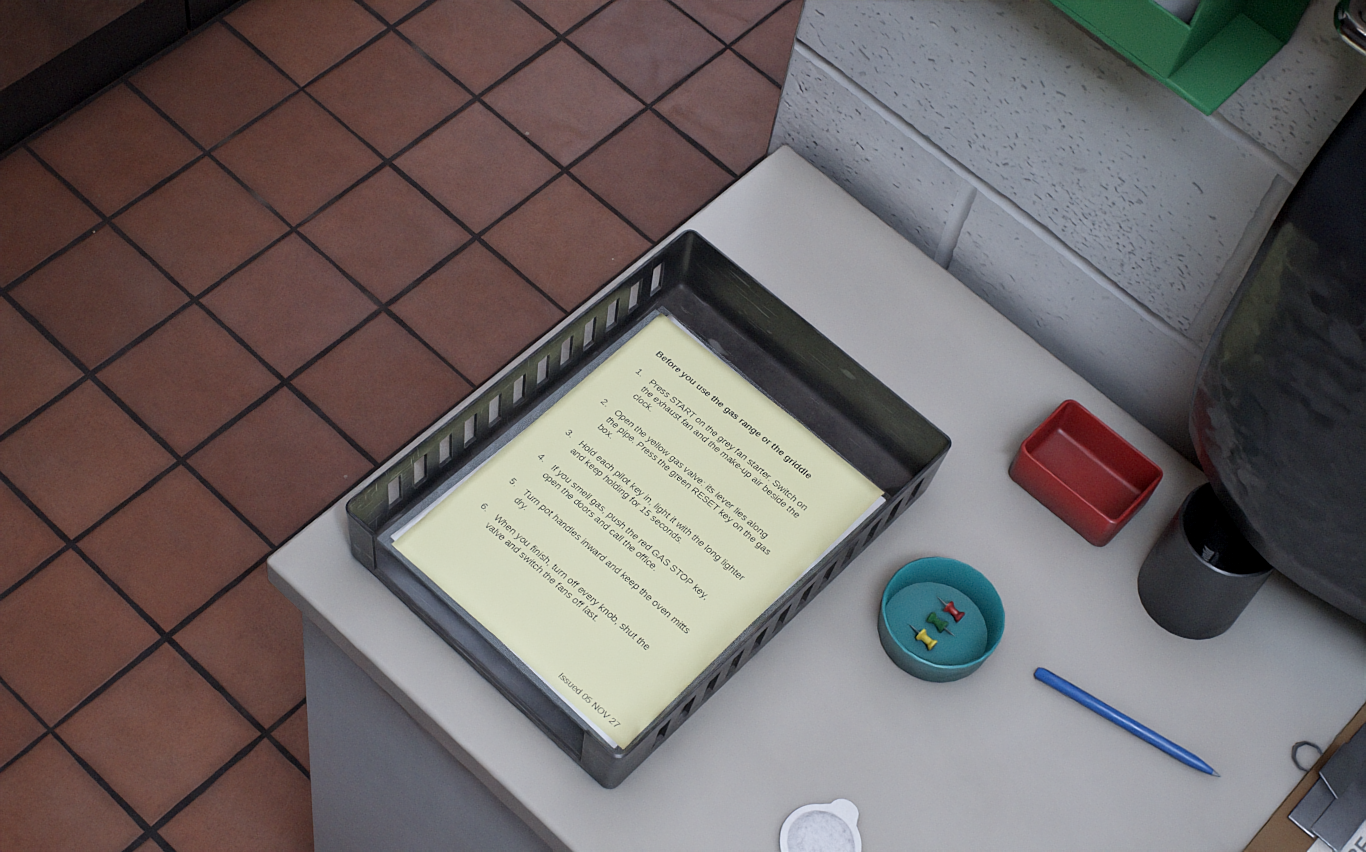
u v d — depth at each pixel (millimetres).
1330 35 1312
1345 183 1236
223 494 2529
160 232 2710
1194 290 1533
